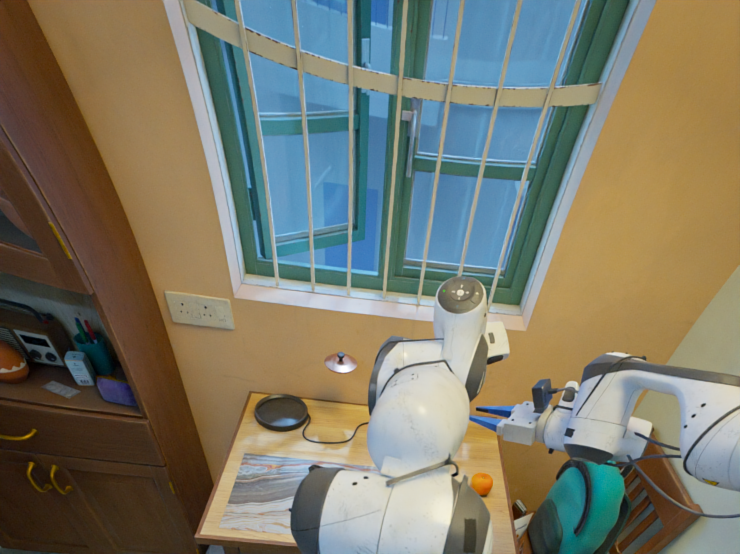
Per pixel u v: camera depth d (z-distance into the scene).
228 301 1.382
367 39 1.330
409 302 1.452
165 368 1.467
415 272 1.458
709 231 1.233
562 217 1.221
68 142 1.084
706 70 1.074
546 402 0.919
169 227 1.258
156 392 1.420
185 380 1.608
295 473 1.384
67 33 1.091
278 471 1.382
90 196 1.120
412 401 0.443
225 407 1.687
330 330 1.439
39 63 1.061
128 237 1.245
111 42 1.081
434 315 0.722
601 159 1.126
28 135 0.995
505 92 1.136
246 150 1.297
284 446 1.454
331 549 0.457
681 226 1.220
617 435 0.792
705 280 1.308
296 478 1.371
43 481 1.603
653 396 1.524
